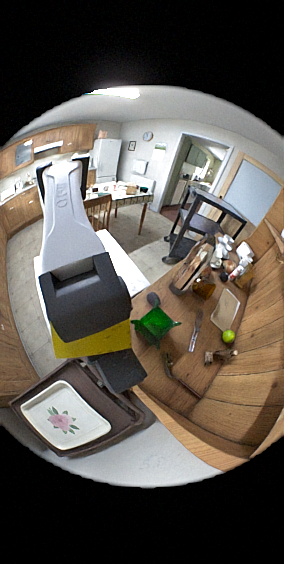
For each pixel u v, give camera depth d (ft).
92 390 1.189
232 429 0.290
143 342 1.205
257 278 1.975
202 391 0.989
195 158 7.402
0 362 0.936
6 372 0.938
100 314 0.312
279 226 1.570
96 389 1.168
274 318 0.878
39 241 5.099
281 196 1.088
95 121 2.590
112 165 6.567
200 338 1.339
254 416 0.258
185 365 1.142
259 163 1.924
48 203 0.283
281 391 0.237
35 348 2.768
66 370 1.237
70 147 3.546
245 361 0.876
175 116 2.031
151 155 5.616
